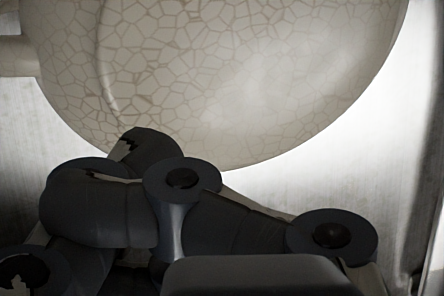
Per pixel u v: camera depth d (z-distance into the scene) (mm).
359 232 184
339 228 184
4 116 372
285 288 81
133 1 271
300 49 299
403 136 454
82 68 286
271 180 440
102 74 283
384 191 471
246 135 312
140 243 200
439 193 468
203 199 194
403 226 491
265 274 87
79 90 292
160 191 197
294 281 83
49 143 387
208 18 281
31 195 398
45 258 195
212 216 192
